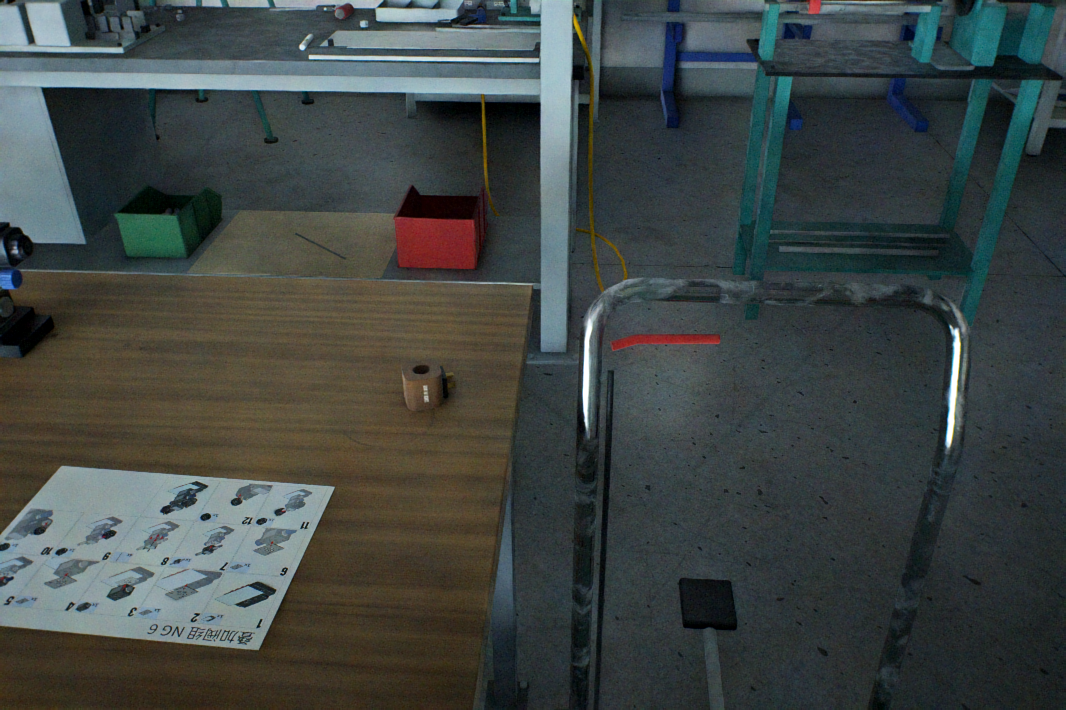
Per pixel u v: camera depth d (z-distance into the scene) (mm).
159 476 947
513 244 3003
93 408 1053
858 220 3610
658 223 3589
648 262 3292
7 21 2471
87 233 2830
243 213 3225
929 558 1143
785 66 2548
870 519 2128
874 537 2077
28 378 1107
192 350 1162
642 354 2754
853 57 2632
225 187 3924
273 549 855
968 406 2518
